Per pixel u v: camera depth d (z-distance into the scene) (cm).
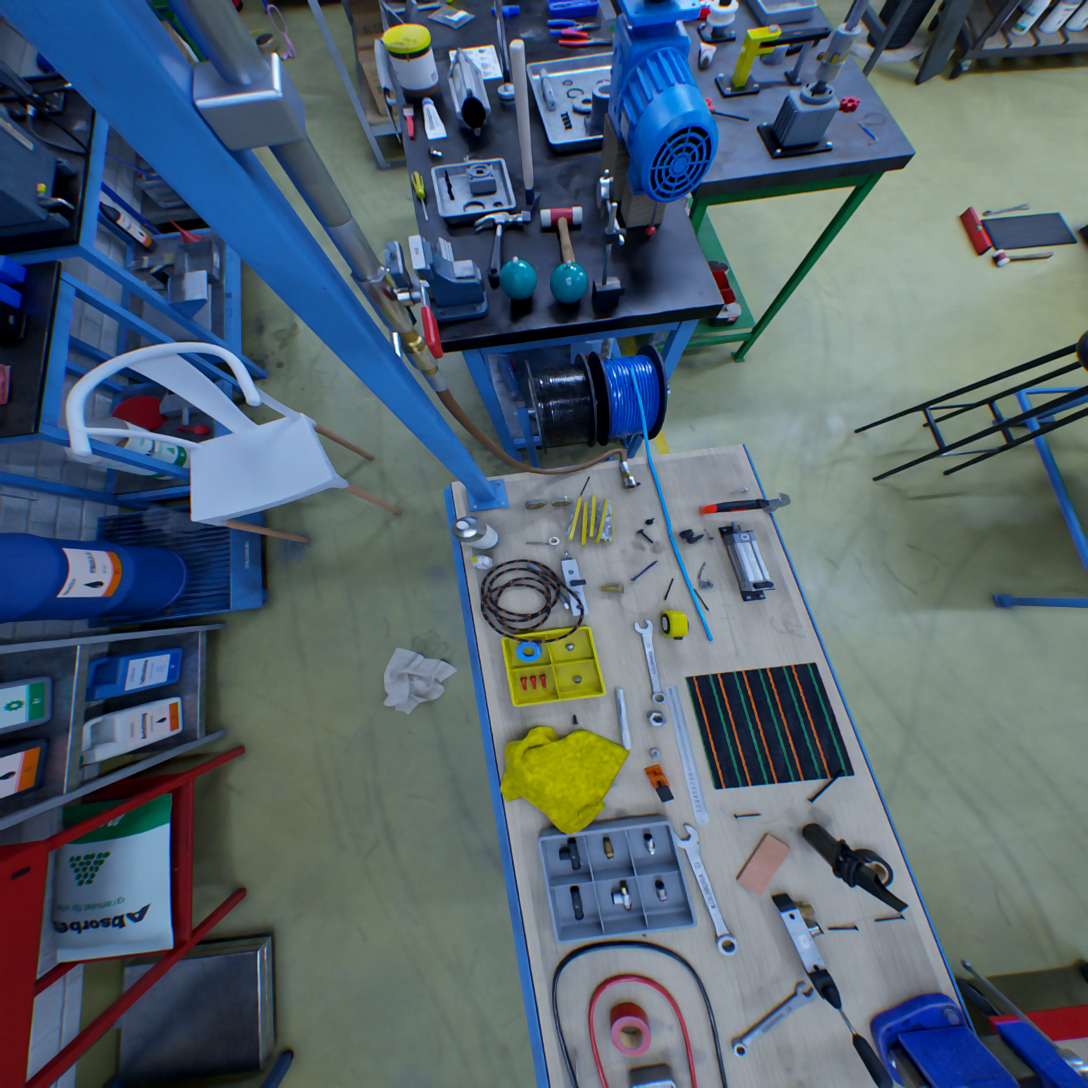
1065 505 131.4
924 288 191.6
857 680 147.6
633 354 188.3
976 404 148.0
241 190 17.5
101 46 12.8
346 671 155.7
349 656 157.2
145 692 145.1
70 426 98.6
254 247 20.2
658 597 73.0
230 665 158.1
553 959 59.7
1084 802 135.0
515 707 69.1
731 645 70.3
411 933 132.8
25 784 100.3
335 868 138.6
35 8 11.9
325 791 145.0
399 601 162.1
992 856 132.0
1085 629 149.1
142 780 128.8
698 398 180.9
